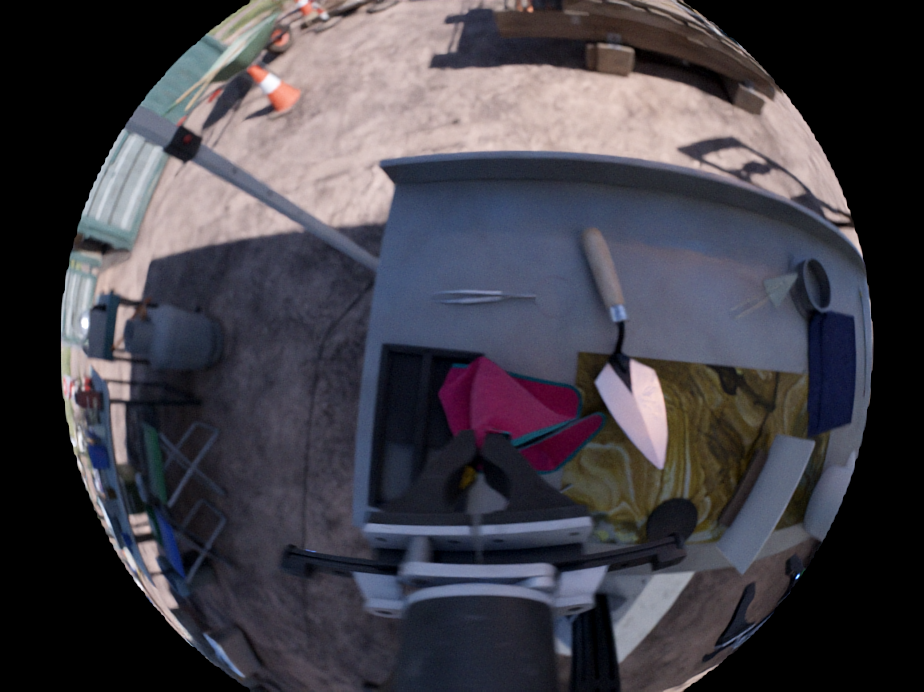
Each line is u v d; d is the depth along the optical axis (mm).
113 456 845
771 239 311
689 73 1061
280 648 1304
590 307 367
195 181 1851
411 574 99
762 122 941
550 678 65
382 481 399
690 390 329
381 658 1152
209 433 1506
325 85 1582
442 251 416
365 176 1392
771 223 311
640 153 1110
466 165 383
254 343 1456
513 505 134
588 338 365
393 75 1450
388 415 400
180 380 1620
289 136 1583
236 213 1614
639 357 347
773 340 304
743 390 310
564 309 374
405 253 428
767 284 308
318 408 1328
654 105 1105
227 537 1433
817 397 270
